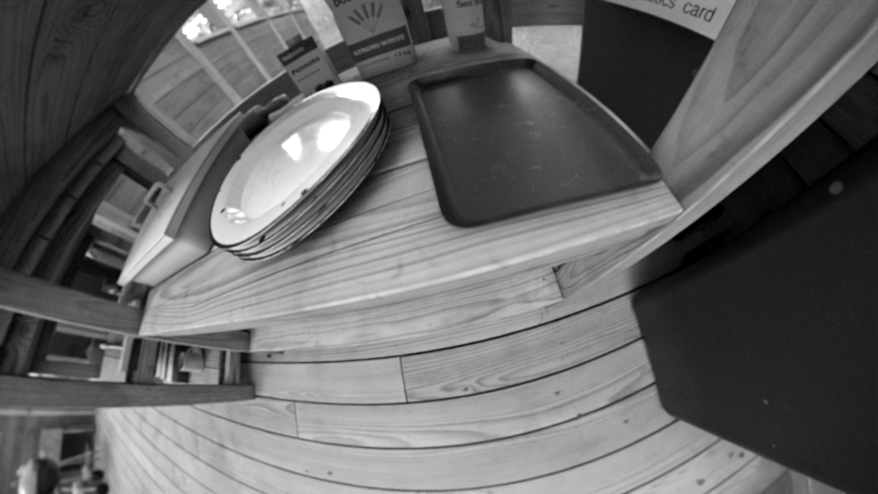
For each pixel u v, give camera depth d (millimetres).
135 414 702
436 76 243
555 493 319
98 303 160
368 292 142
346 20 226
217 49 1210
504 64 231
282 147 216
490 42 309
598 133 154
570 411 415
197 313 185
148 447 553
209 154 220
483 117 192
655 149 120
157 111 350
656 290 357
